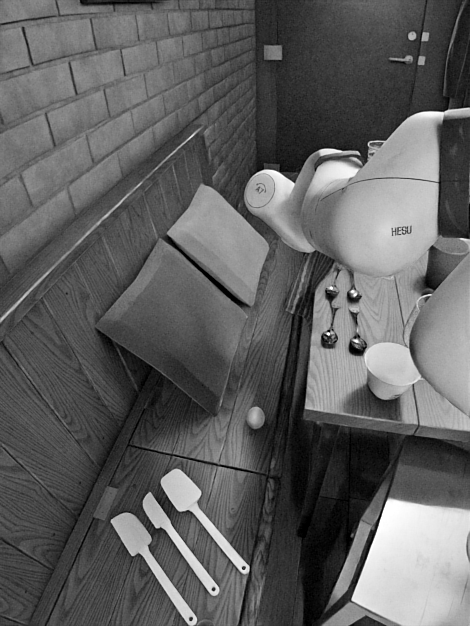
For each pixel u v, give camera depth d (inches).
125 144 37.38
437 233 10.76
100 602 23.92
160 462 32.41
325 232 12.32
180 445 33.62
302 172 20.72
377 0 77.43
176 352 33.81
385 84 88.92
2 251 23.54
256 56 91.69
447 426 20.96
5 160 22.64
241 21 74.05
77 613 23.28
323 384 23.86
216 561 26.06
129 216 35.66
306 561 40.24
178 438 34.42
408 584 18.80
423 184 10.00
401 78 87.07
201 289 39.66
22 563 22.81
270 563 40.30
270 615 36.15
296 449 51.27
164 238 43.05
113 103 33.77
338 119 97.29
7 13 20.15
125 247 35.17
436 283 30.31
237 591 24.43
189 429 34.86
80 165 30.44
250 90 90.50
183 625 22.83
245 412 36.02
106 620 23.01
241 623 22.87
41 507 24.93
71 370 28.29
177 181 46.00
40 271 24.96
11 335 22.65
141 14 35.84
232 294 49.15
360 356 25.54
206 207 48.76
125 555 26.49
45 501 25.35
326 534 42.42
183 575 25.37
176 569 25.70
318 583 38.34
